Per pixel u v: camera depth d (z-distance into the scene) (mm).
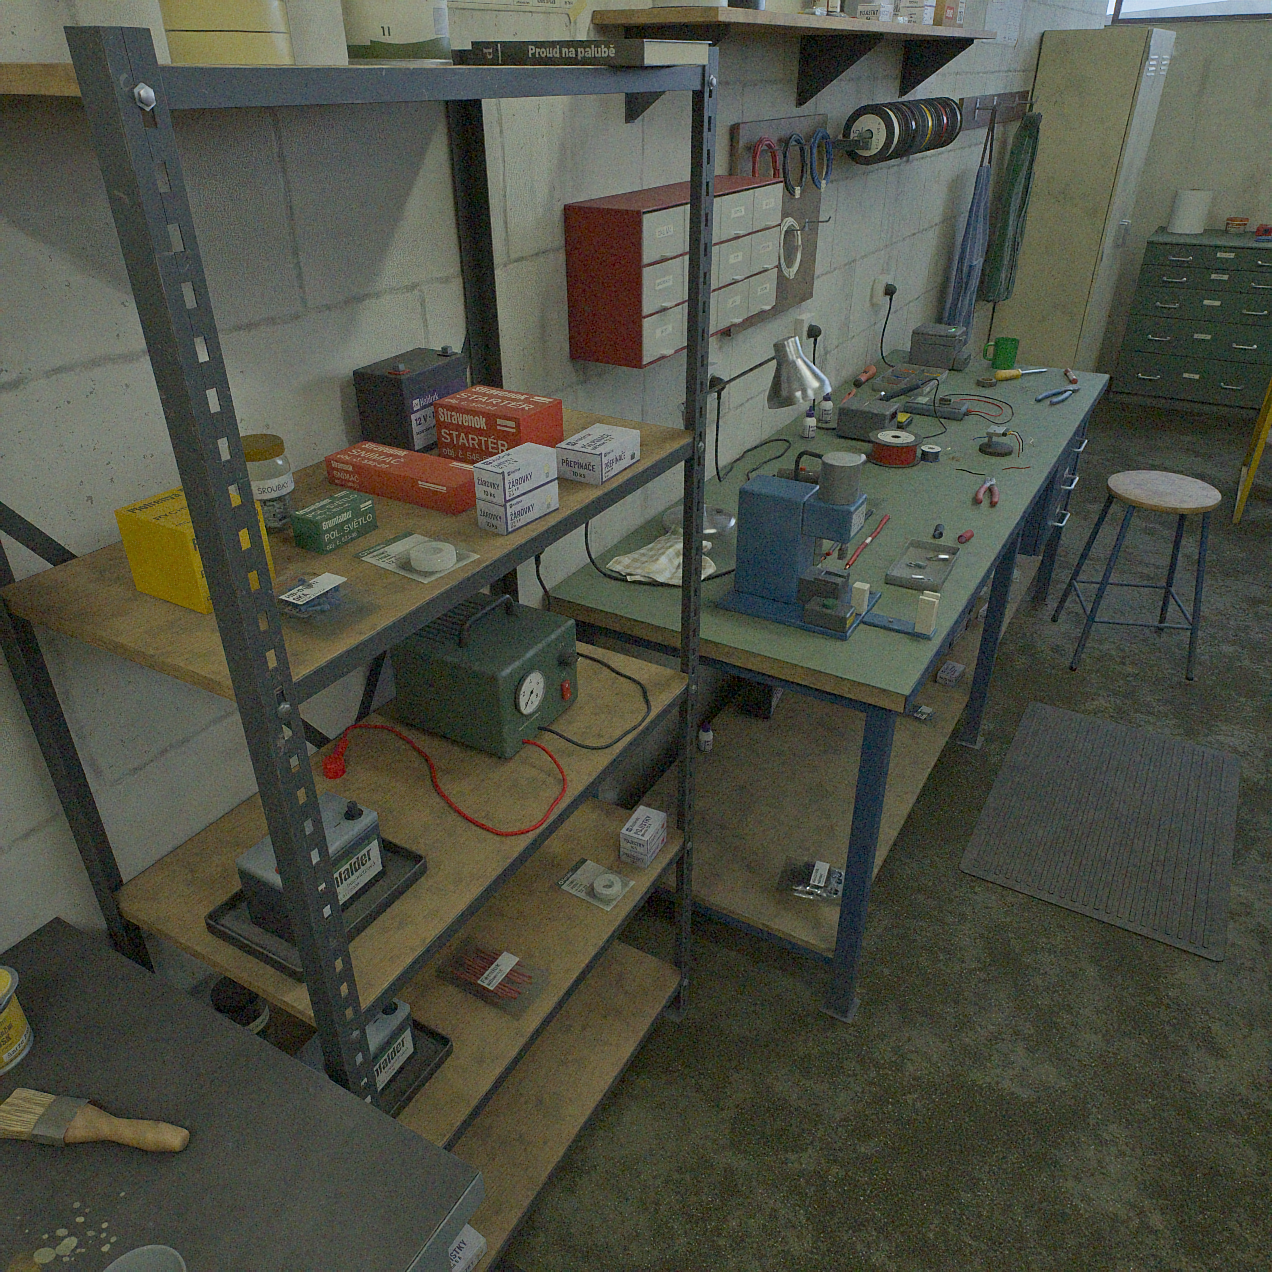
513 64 1129
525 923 1706
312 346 1348
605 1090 1853
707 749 2667
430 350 1466
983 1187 1818
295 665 918
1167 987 2209
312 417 1378
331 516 1119
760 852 2337
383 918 1235
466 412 1338
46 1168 940
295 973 1138
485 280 1588
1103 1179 1832
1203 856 2561
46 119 994
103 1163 943
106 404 1118
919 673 1731
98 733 1213
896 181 3286
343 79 781
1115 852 2577
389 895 1241
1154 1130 1916
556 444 1386
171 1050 1049
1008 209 4358
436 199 1481
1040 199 4783
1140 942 2321
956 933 2343
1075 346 4984
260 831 1376
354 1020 1099
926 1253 1718
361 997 1131
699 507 1556
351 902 1244
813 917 2159
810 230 2679
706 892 2224
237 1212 902
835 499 1784
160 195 673
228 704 1376
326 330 1362
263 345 1279
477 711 1478
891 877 2504
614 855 1852
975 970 2248
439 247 1512
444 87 875
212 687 907
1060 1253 1720
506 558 1135
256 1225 892
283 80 735
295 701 897
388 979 1152
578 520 1253
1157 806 2737
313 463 1400
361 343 1423
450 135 1475
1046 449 2739
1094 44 4425
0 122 960
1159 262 5582
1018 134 4301
